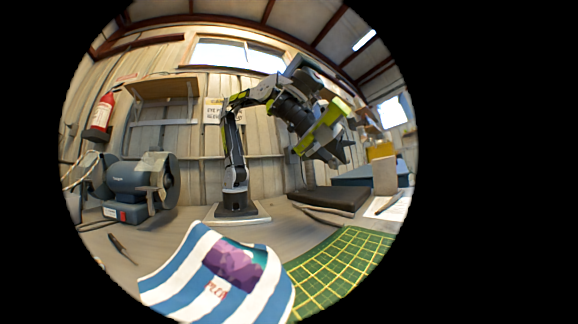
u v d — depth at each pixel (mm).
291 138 659
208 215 305
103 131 334
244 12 889
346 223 146
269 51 1017
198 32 747
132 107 461
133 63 513
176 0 541
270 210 352
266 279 68
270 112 251
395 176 125
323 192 337
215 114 568
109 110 360
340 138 132
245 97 292
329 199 251
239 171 350
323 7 540
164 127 510
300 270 82
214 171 508
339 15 518
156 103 501
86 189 134
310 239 146
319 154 189
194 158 479
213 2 700
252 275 73
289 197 441
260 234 206
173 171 318
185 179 467
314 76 348
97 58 373
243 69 685
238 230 233
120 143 391
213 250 98
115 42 495
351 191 247
